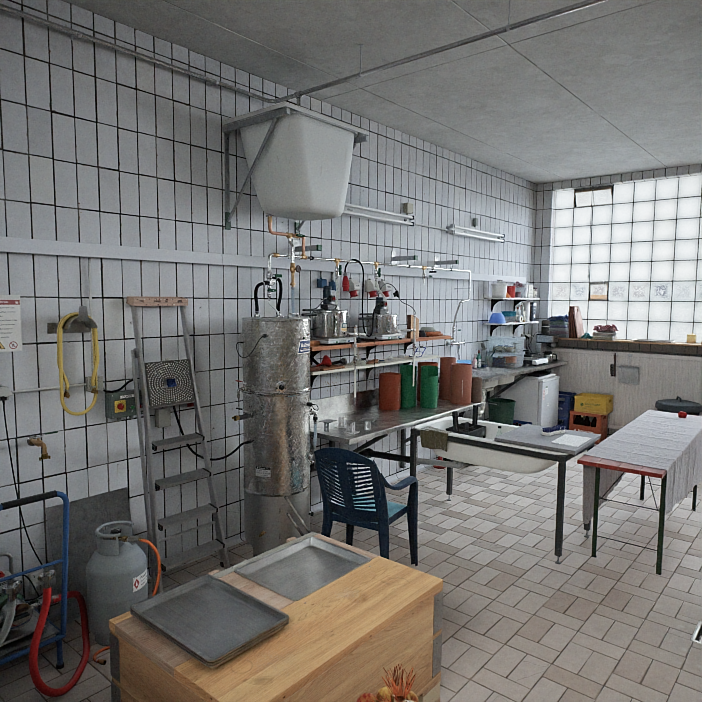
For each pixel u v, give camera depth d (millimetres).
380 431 4407
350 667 2070
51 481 3242
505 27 3011
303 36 3527
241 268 4164
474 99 4617
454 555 4085
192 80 3756
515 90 4412
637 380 7169
